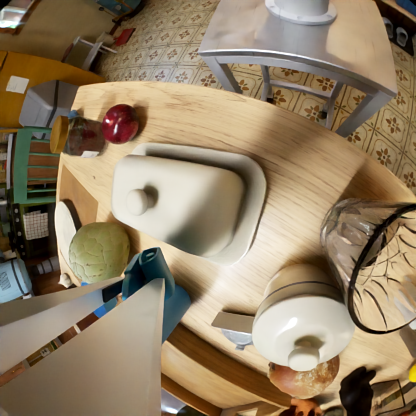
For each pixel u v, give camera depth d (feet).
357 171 0.396
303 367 0.267
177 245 0.481
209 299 0.716
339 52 0.364
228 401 0.843
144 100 0.654
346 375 0.487
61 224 1.249
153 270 0.337
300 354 0.272
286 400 0.550
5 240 4.011
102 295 0.233
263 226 0.562
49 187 4.800
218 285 0.681
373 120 1.715
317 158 0.446
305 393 0.388
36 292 3.714
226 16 0.497
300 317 0.322
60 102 2.227
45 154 1.689
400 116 1.383
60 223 1.247
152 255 0.377
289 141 0.470
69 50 2.331
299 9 0.294
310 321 0.309
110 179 0.838
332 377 0.384
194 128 0.589
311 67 0.502
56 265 3.783
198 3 2.136
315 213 0.483
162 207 0.468
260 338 0.383
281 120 0.463
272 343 0.356
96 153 0.773
